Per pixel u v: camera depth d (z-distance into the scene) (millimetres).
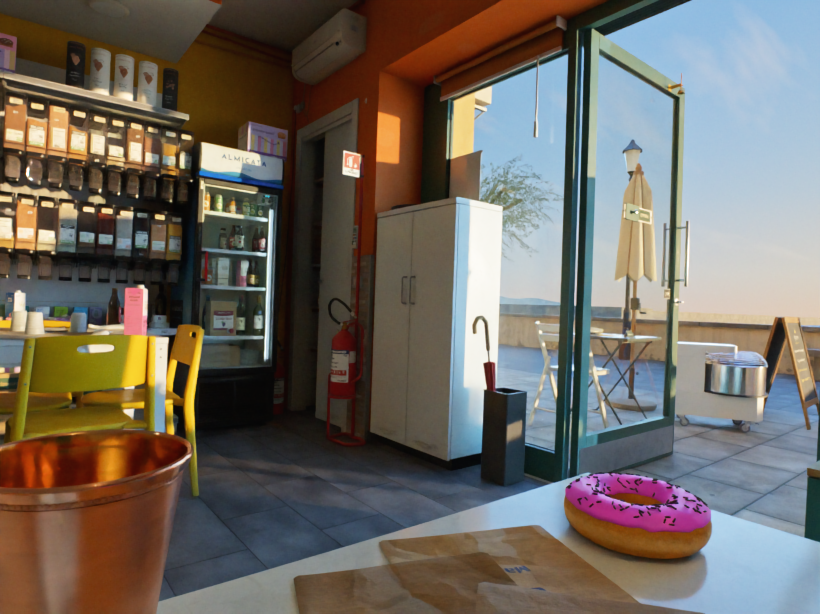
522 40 2895
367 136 3542
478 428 2990
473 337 2947
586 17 2659
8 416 2937
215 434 3487
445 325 2887
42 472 224
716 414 4121
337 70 3886
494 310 3050
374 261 3459
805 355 4618
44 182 3346
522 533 389
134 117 3493
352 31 3519
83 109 3049
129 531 185
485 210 2984
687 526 347
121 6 3091
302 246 4347
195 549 1876
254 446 3237
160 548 202
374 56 3502
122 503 181
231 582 309
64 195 3417
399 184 3573
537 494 476
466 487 2637
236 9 3807
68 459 232
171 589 1609
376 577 317
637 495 413
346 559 343
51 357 1671
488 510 435
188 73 3946
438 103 3563
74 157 3061
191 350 2540
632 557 358
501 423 2687
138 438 242
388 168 3512
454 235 2849
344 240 3789
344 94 3800
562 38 2749
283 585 308
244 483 2577
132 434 243
